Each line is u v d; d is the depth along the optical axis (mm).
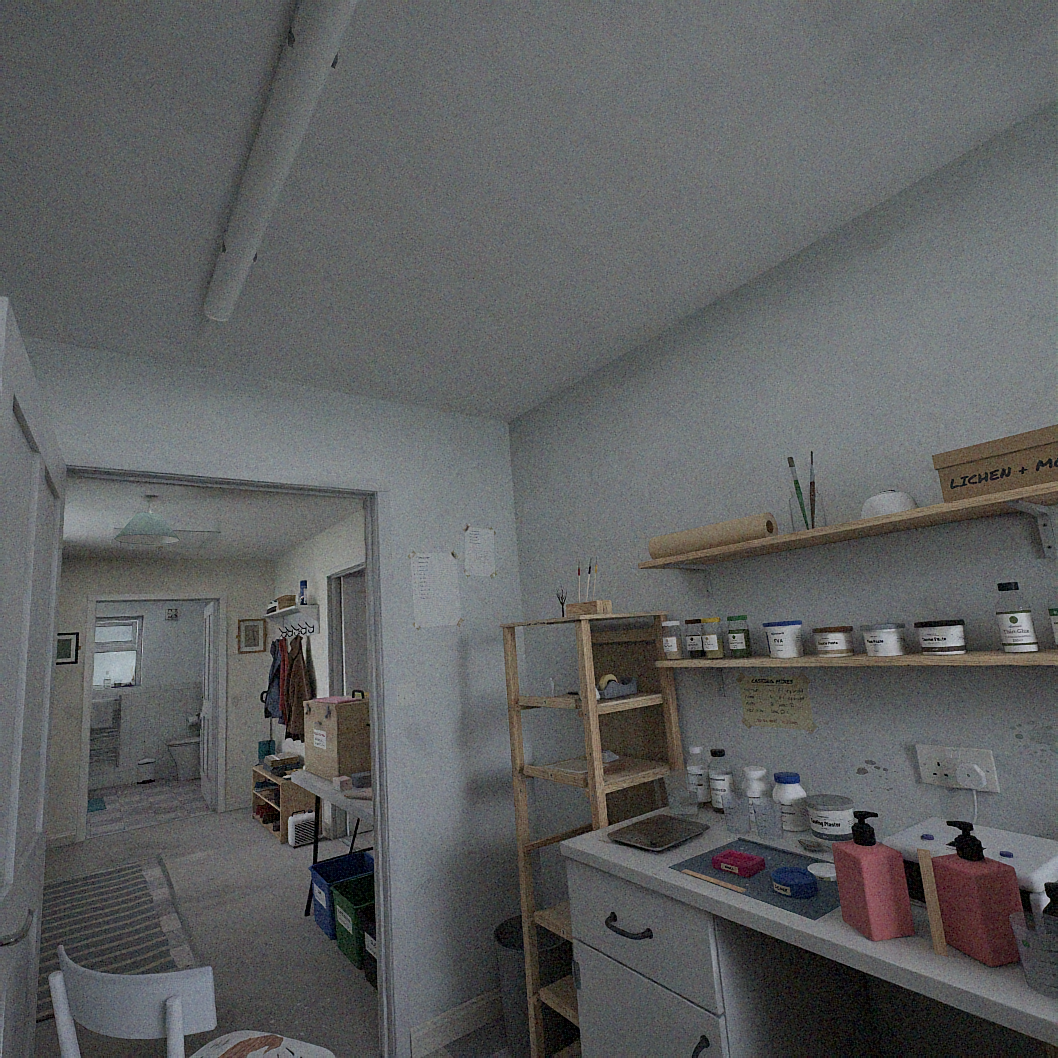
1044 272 1228
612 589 2212
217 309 1649
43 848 1577
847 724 1511
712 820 1608
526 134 1213
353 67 1046
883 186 1438
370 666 2300
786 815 1487
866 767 1471
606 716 2174
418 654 2348
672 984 1238
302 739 4995
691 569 1923
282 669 5493
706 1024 1168
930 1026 1341
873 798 1455
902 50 1091
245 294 1675
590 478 2334
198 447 2022
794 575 1641
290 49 976
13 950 1204
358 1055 2105
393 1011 2059
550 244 1559
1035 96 1213
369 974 2548
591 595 2303
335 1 889
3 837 1149
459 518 2569
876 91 1173
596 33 1019
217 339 1899
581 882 1473
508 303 1819
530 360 2204
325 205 1364
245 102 1097
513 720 2009
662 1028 1254
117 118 1109
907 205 1444
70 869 4316
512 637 2065
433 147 1227
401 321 1874
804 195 1448
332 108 1122
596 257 1627
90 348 1892
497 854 2390
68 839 4961
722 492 1839
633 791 2053
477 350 2098
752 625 1739
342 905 2815
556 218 1463
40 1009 2531
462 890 2280
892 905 969
